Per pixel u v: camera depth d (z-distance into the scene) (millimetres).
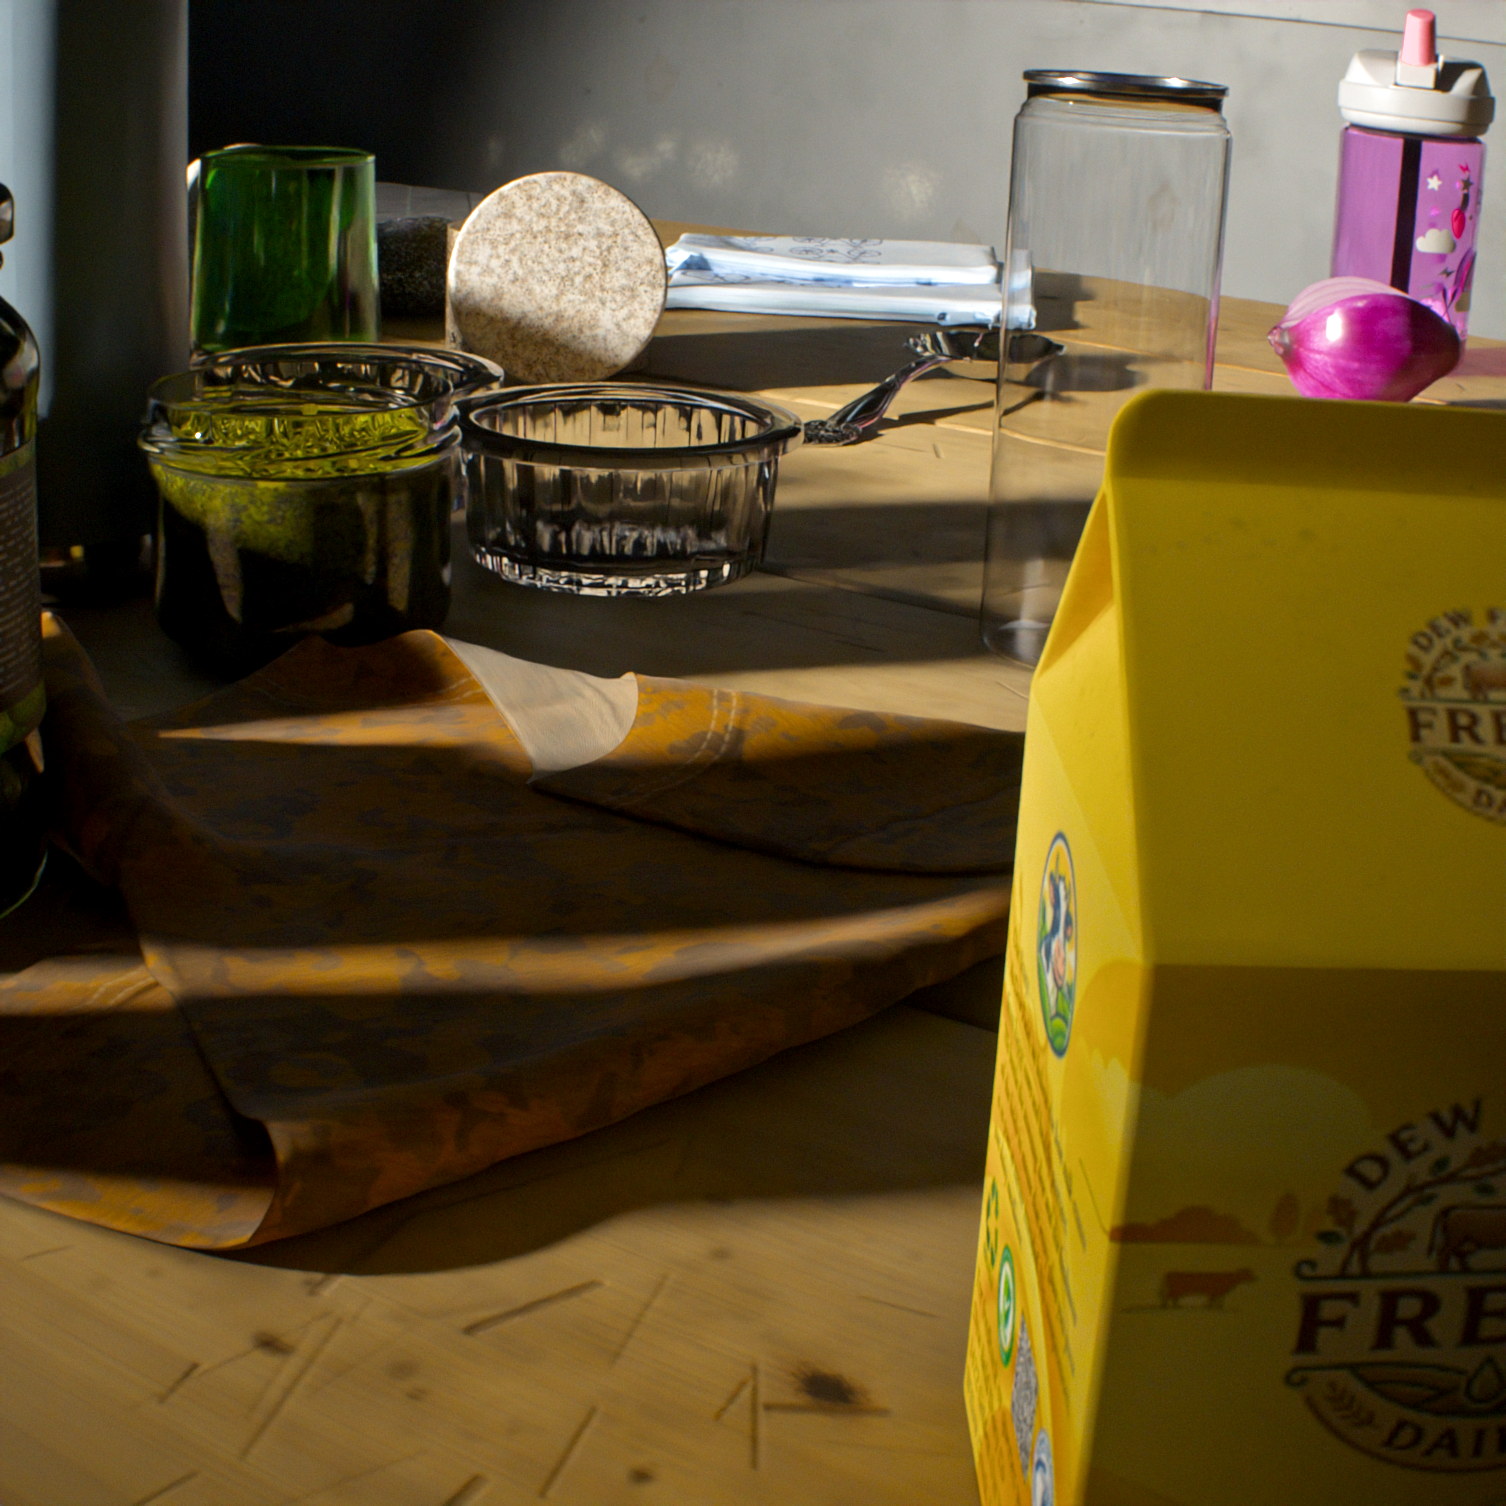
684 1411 311
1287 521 231
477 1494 291
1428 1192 217
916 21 1593
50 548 638
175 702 579
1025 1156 270
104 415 633
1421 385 975
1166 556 228
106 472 638
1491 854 215
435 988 423
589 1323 331
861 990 420
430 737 543
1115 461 233
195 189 1024
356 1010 412
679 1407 312
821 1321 334
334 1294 334
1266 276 1503
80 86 599
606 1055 382
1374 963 209
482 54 1807
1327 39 1435
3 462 421
